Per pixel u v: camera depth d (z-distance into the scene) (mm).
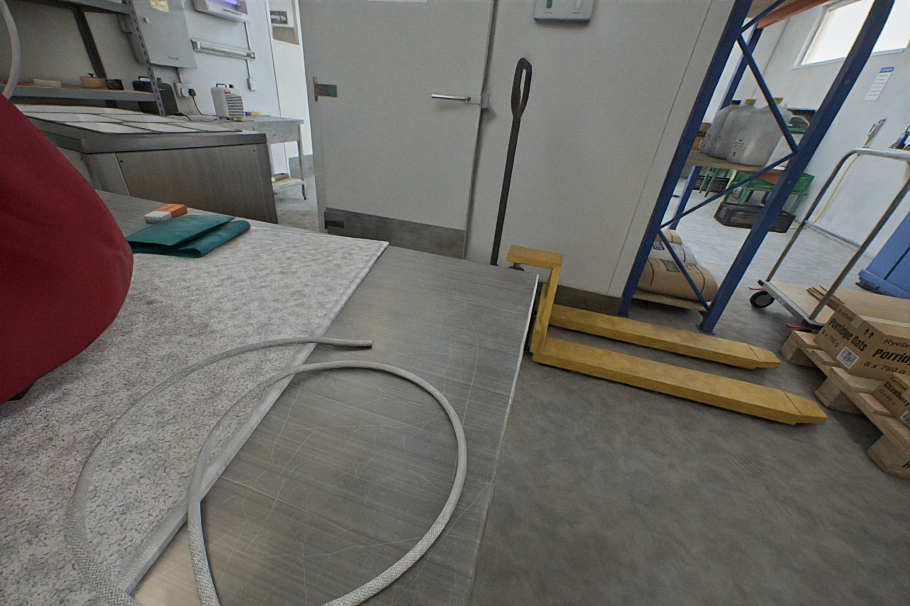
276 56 3982
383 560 163
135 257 399
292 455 205
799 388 1771
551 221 2073
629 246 2006
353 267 417
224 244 448
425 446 217
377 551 166
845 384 1604
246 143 1619
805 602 988
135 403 218
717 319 2113
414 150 2070
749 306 2513
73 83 2364
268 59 3713
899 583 1045
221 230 446
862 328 1638
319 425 225
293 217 3471
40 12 2170
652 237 2020
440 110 1931
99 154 1202
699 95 1703
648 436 1436
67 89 1999
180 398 230
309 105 2196
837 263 3425
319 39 1955
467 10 1700
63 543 158
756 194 5830
